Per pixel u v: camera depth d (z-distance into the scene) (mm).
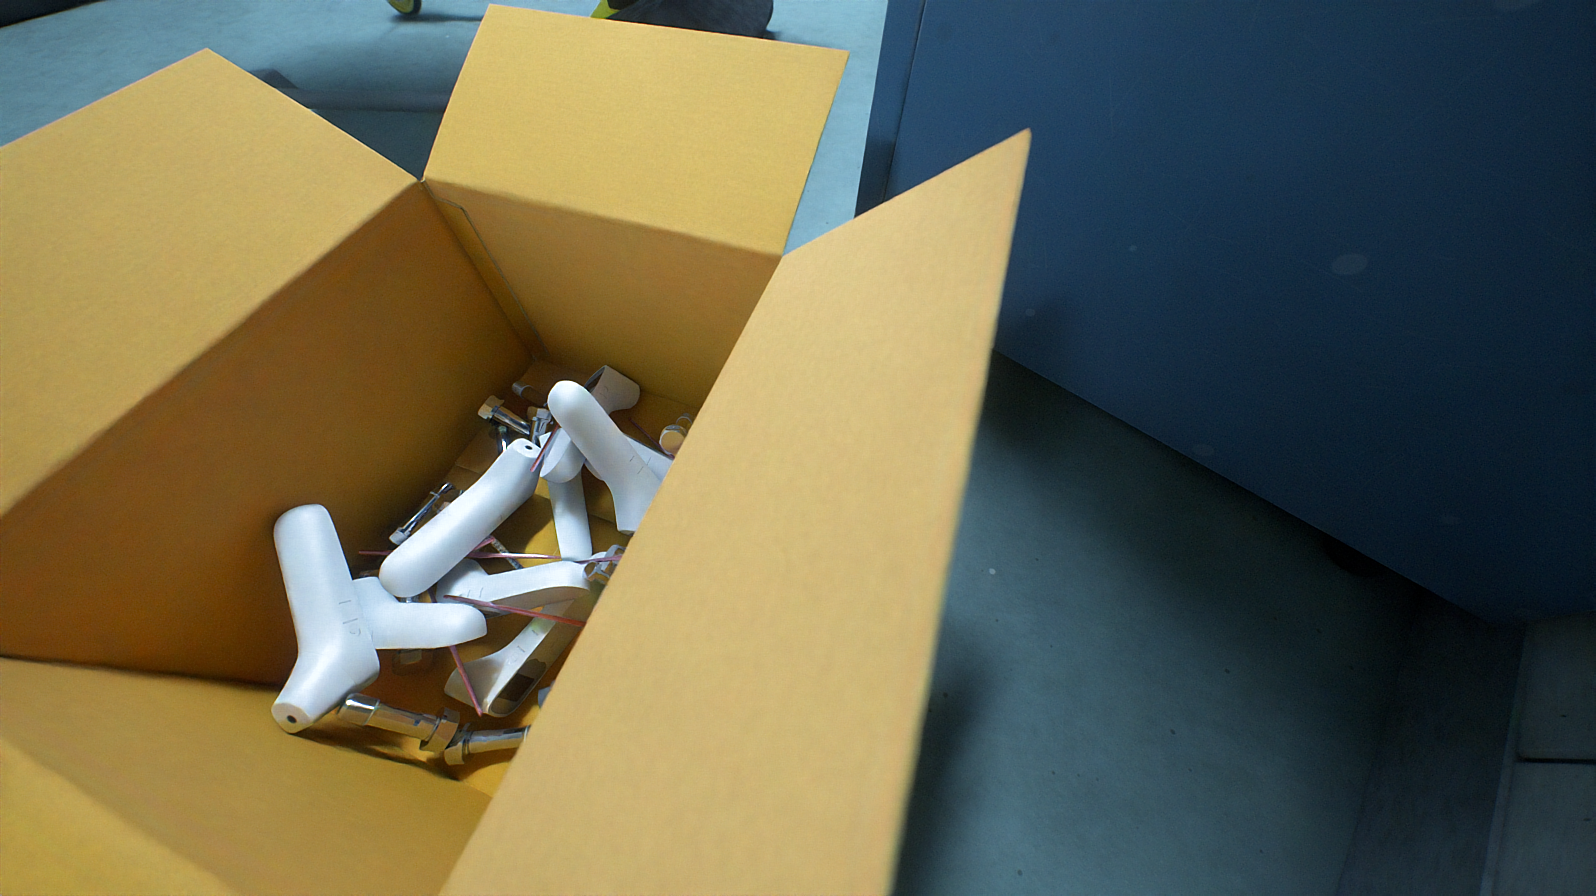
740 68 330
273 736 287
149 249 284
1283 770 342
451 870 227
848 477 150
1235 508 441
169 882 159
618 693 158
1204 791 337
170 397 274
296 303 317
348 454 379
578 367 527
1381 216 254
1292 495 373
